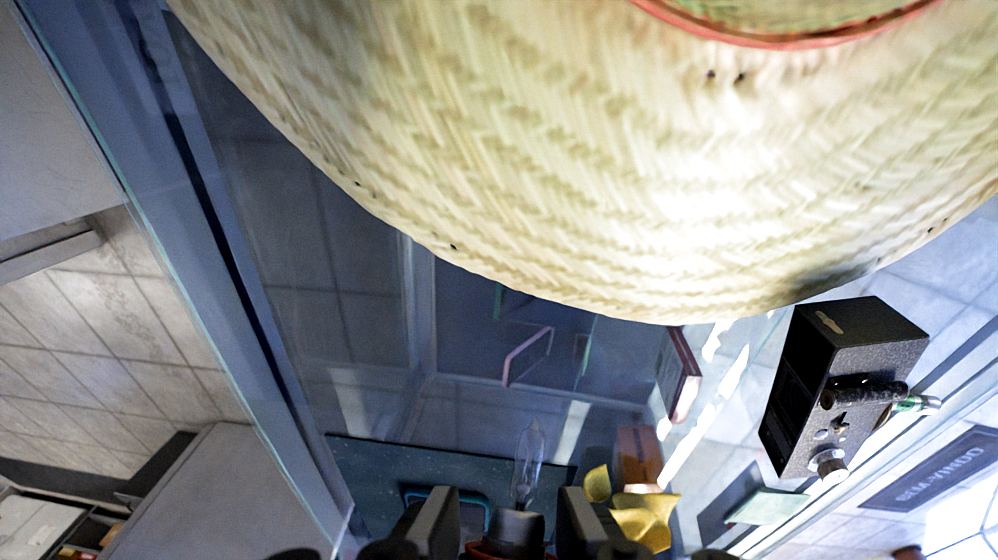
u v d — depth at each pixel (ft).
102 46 0.312
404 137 0.332
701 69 0.240
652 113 0.277
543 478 0.914
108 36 0.305
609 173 0.337
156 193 0.442
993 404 4.058
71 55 0.315
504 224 0.423
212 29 0.279
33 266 2.603
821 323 0.466
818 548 7.903
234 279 0.563
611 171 0.335
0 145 1.728
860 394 0.444
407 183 0.386
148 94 0.350
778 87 0.246
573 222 0.404
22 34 1.682
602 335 2.200
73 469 7.447
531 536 0.327
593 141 0.309
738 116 0.270
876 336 0.419
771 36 0.202
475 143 0.328
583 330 2.184
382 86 0.288
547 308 2.084
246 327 0.639
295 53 0.275
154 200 0.450
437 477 0.942
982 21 0.200
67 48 0.310
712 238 0.398
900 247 0.409
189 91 0.391
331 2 0.235
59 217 2.129
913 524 6.832
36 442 6.556
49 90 1.882
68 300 3.704
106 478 7.628
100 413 5.549
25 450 6.896
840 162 0.301
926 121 0.265
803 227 0.374
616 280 0.486
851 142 0.283
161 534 4.070
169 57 0.354
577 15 0.219
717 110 0.267
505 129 0.310
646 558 0.215
